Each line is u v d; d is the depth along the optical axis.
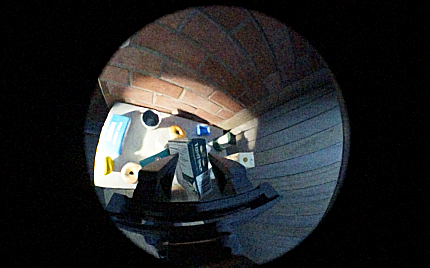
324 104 0.233
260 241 0.333
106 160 0.127
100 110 0.430
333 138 0.196
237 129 0.726
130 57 0.106
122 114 0.226
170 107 0.384
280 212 0.338
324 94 0.223
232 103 0.433
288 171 0.382
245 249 0.373
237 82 0.303
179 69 0.215
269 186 0.066
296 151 0.366
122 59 0.094
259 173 0.523
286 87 0.310
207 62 0.210
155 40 0.100
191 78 0.261
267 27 0.089
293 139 0.388
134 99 0.262
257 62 0.211
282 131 0.446
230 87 0.327
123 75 0.142
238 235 0.485
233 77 0.278
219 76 0.270
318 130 0.271
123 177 0.168
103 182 0.110
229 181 0.074
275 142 0.474
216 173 0.110
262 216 0.414
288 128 0.417
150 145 0.298
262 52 0.172
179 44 0.136
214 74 0.259
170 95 0.313
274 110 0.495
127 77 0.158
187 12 0.057
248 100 0.418
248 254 0.326
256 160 0.558
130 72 0.150
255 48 0.162
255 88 0.335
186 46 0.148
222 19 0.085
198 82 0.284
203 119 0.558
